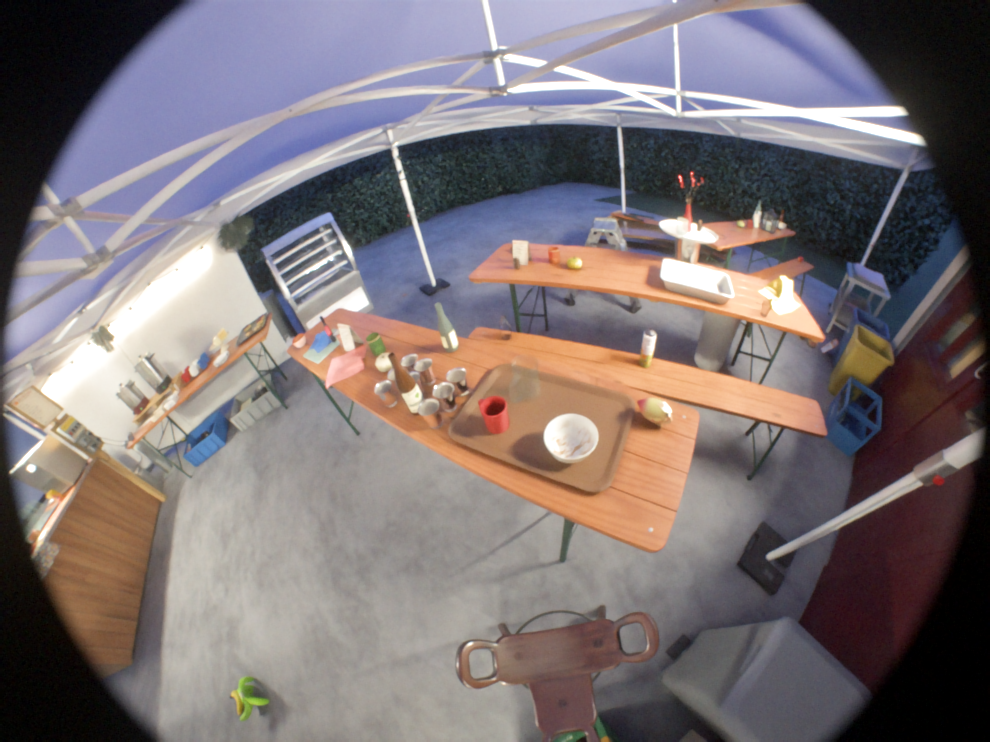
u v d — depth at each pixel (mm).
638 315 2489
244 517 1626
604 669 460
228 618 1033
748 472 1283
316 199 4943
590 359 1522
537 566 1263
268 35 518
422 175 5969
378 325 1569
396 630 1084
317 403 2414
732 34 835
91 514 913
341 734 639
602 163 6855
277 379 2692
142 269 1344
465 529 1466
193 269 1751
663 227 1429
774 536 948
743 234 1951
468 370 1165
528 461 841
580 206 5584
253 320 2461
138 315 1504
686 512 1261
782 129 1509
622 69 1768
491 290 3218
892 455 649
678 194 5727
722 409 1135
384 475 1785
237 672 787
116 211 734
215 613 1042
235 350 1964
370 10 652
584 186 7607
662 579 1059
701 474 1381
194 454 2025
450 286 3485
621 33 415
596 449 825
